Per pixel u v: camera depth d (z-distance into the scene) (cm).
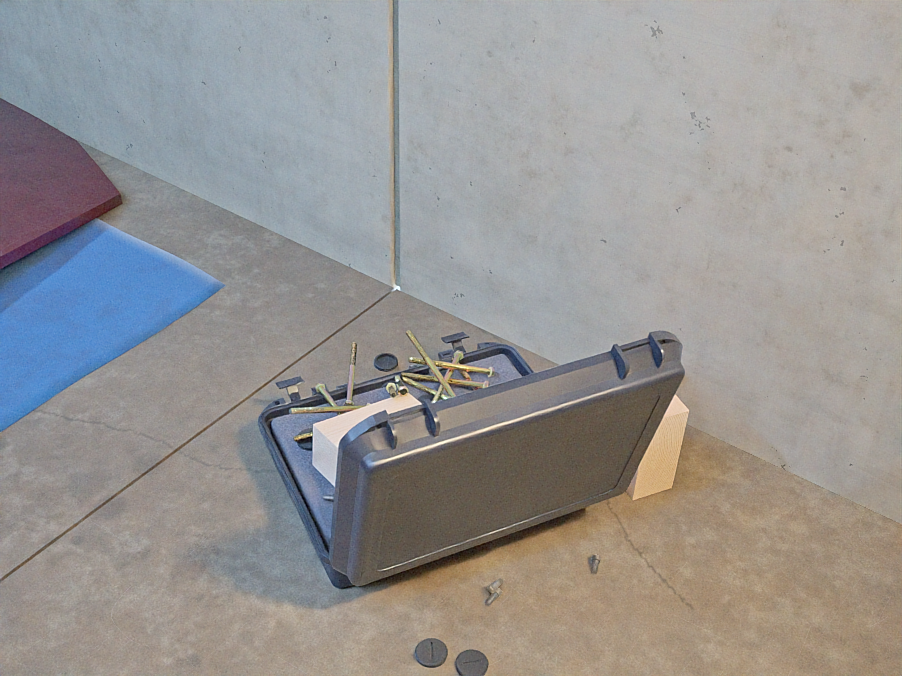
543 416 112.2
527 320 172.7
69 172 208.4
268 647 130.2
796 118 127.6
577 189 153.1
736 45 127.6
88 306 182.6
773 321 144.1
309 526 135.1
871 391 140.3
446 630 132.7
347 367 171.7
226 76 187.8
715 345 152.1
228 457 155.3
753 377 150.8
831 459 149.8
